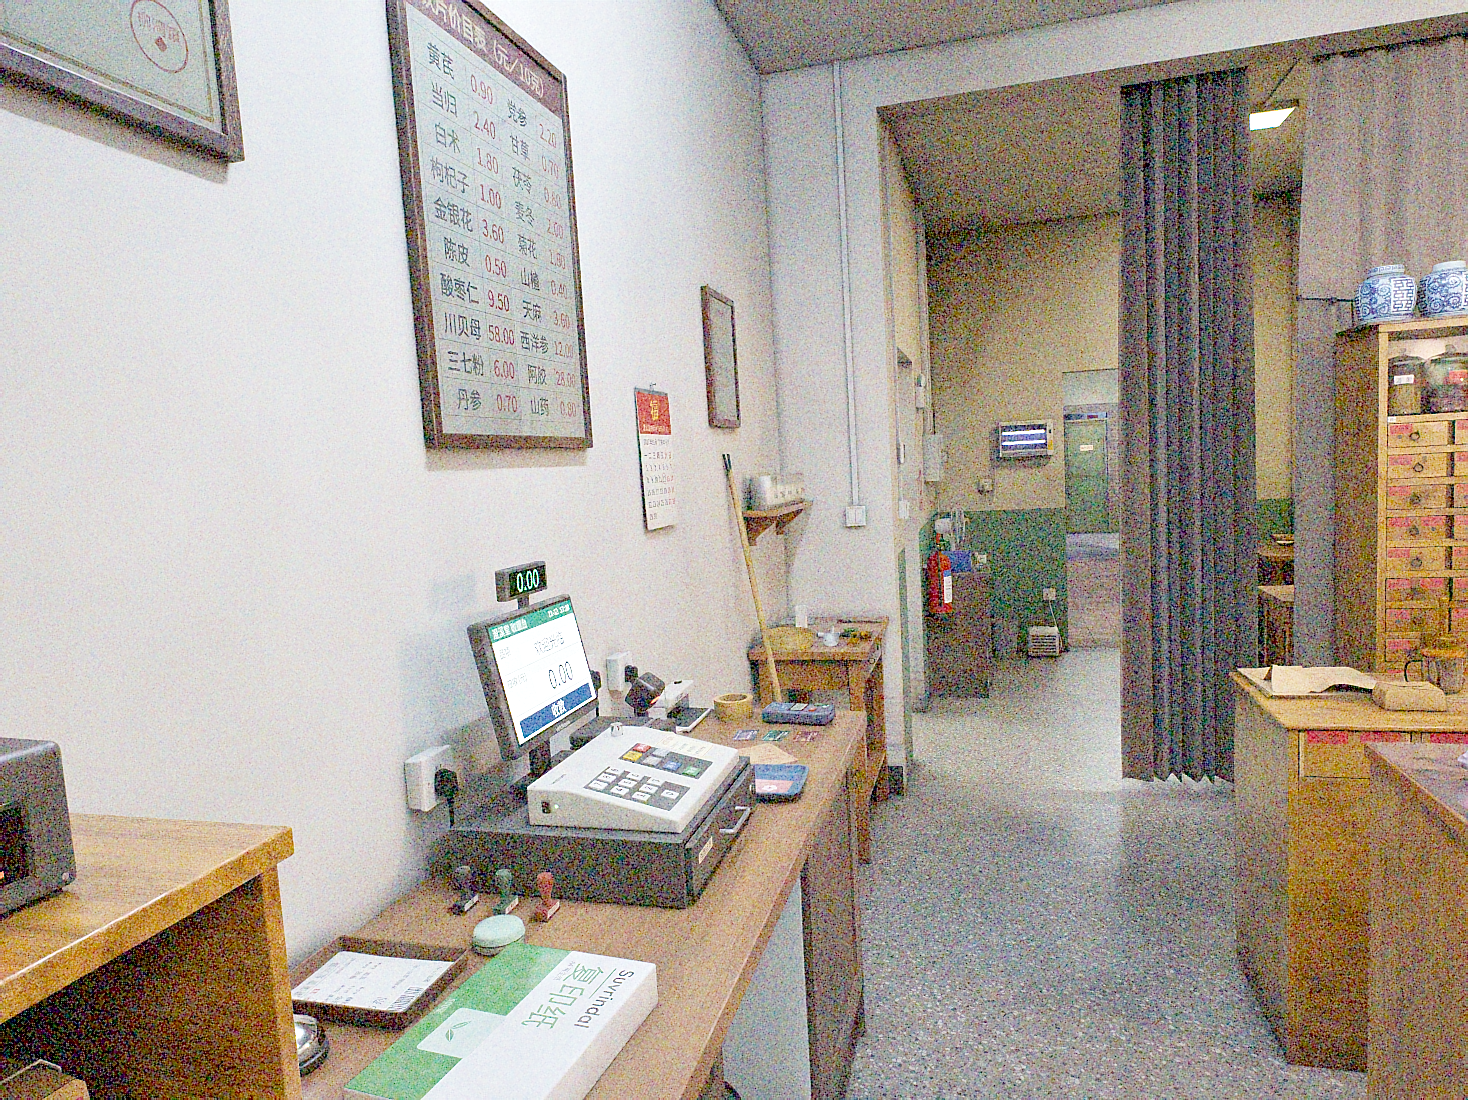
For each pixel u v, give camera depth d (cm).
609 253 238.9
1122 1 358.2
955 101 394.8
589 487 222.9
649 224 267.9
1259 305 642.2
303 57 133.1
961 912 314.3
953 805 409.9
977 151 509.1
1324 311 362.6
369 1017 112.9
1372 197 363.1
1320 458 366.5
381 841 144.6
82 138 100.1
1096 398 1241.1
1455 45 358.5
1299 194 613.6
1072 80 379.4
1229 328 390.4
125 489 103.8
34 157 94.9
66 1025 82.3
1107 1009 255.8
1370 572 331.2
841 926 223.1
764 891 143.1
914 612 555.3
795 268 412.4
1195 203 388.9
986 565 611.8
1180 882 326.6
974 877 339.6
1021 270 681.2
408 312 155.4
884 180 421.2
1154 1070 229.9
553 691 163.5
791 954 186.9
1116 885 327.1
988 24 371.0
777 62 394.9
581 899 143.4
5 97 92.3
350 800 138.1
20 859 62.7
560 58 214.4
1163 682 412.4
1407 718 218.9
